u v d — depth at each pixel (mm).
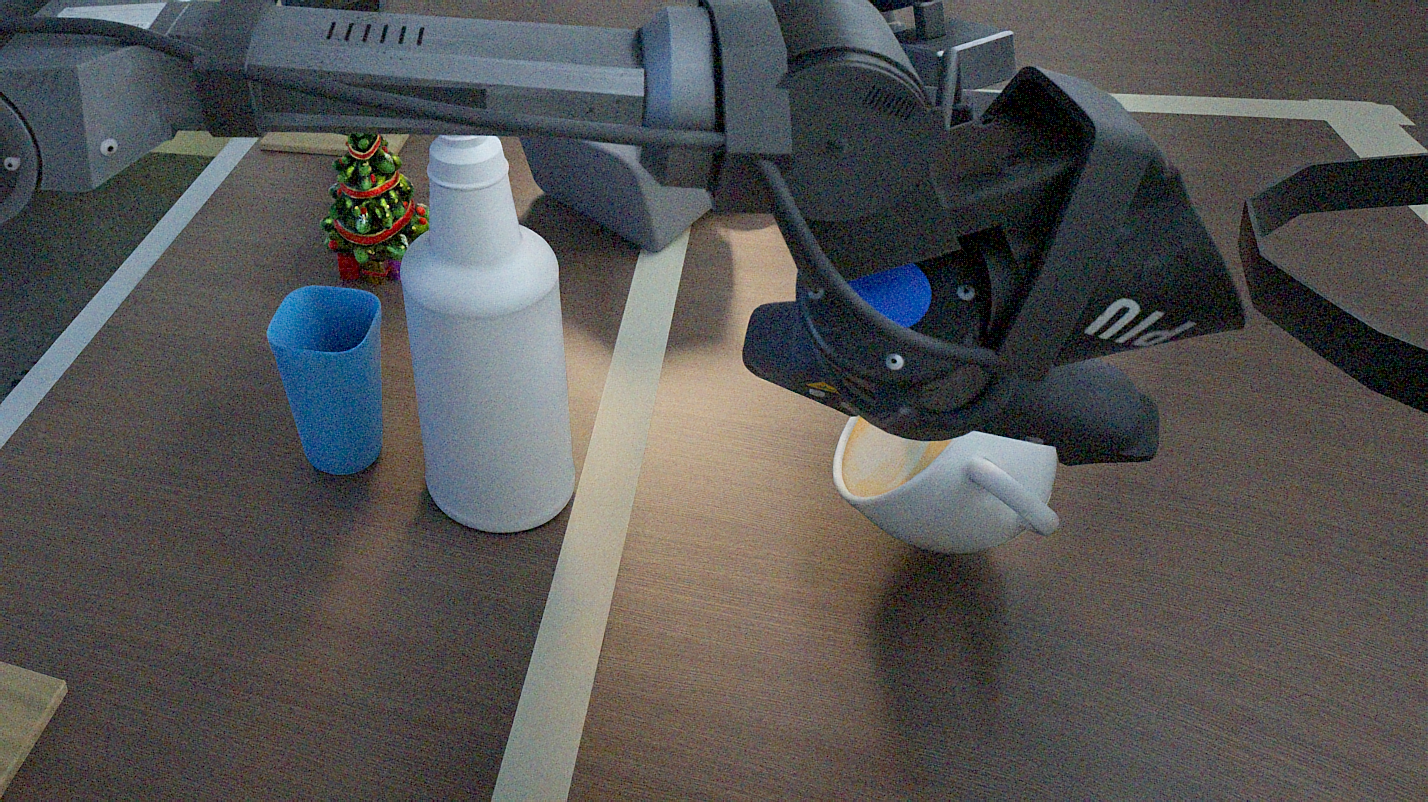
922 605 608
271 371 857
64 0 438
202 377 862
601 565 662
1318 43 1062
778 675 585
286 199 1074
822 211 354
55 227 2825
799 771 541
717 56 354
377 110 382
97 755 601
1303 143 929
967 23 580
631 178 882
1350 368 447
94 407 850
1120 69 1068
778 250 901
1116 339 348
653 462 726
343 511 727
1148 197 339
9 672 645
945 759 538
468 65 373
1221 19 1125
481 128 376
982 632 590
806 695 573
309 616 660
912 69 345
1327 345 454
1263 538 626
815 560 643
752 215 948
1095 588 605
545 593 651
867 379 371
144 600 687
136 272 1007
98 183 396
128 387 865
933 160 368
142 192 2916
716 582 640
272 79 375
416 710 598
